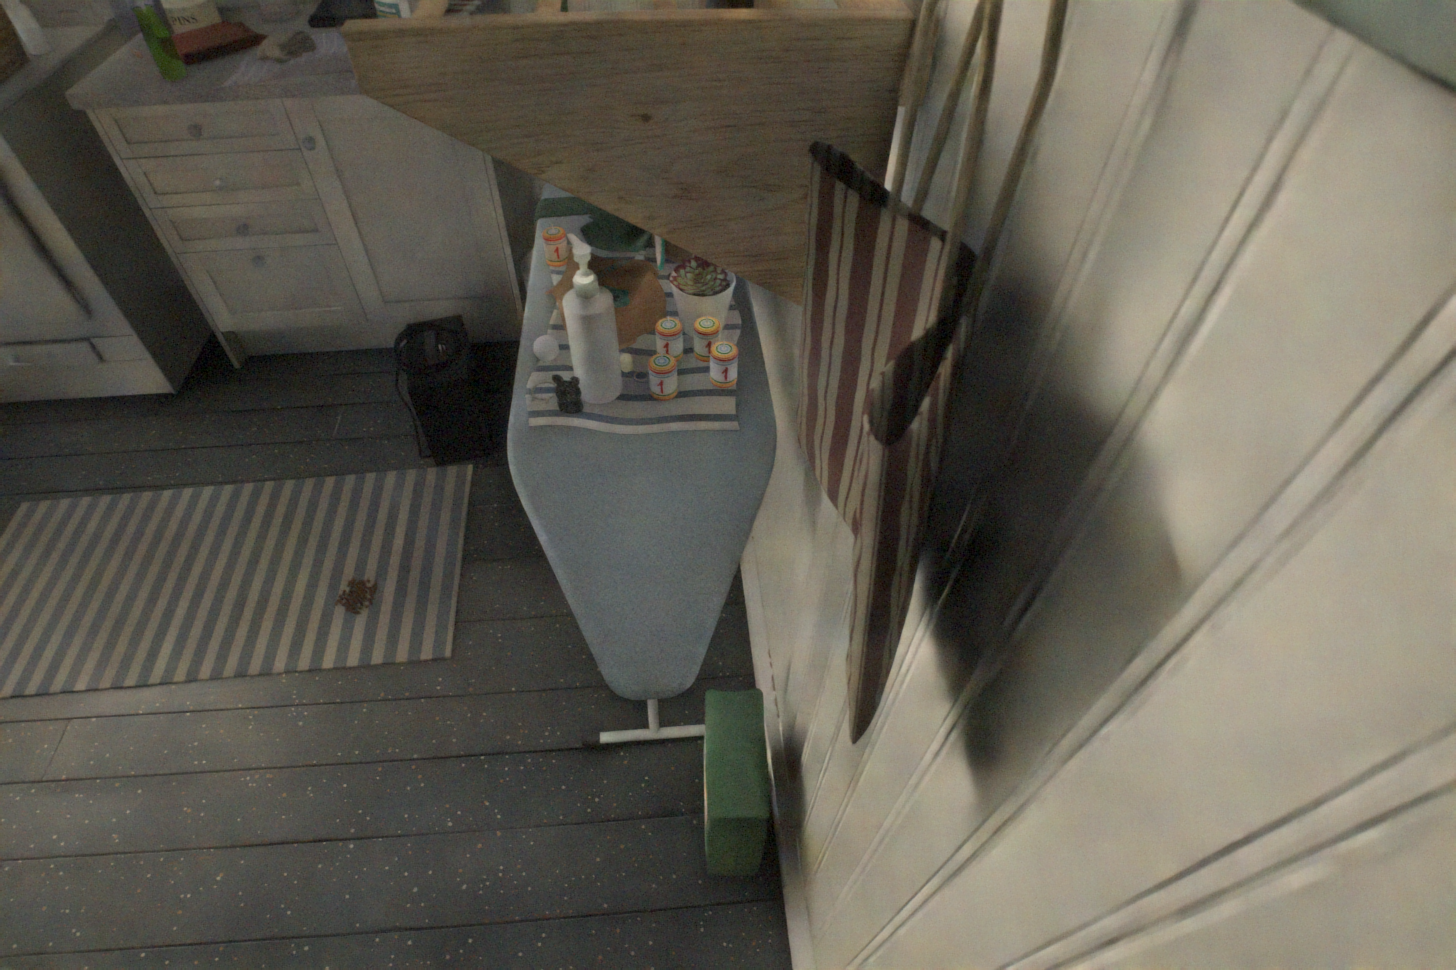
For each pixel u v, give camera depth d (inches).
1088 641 14.16
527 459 39.39
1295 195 8.83
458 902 55.92
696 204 22.42
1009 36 15.68
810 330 22.32
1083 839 14.60
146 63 73.09
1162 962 12.18
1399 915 7.92
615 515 37.04
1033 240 15.36
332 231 83.45
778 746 58.81
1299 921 9.30
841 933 39.32
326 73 70.87
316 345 97.72
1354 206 8.06
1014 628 17.32
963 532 20.12
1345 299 8.26
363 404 91.82
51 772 61.33
